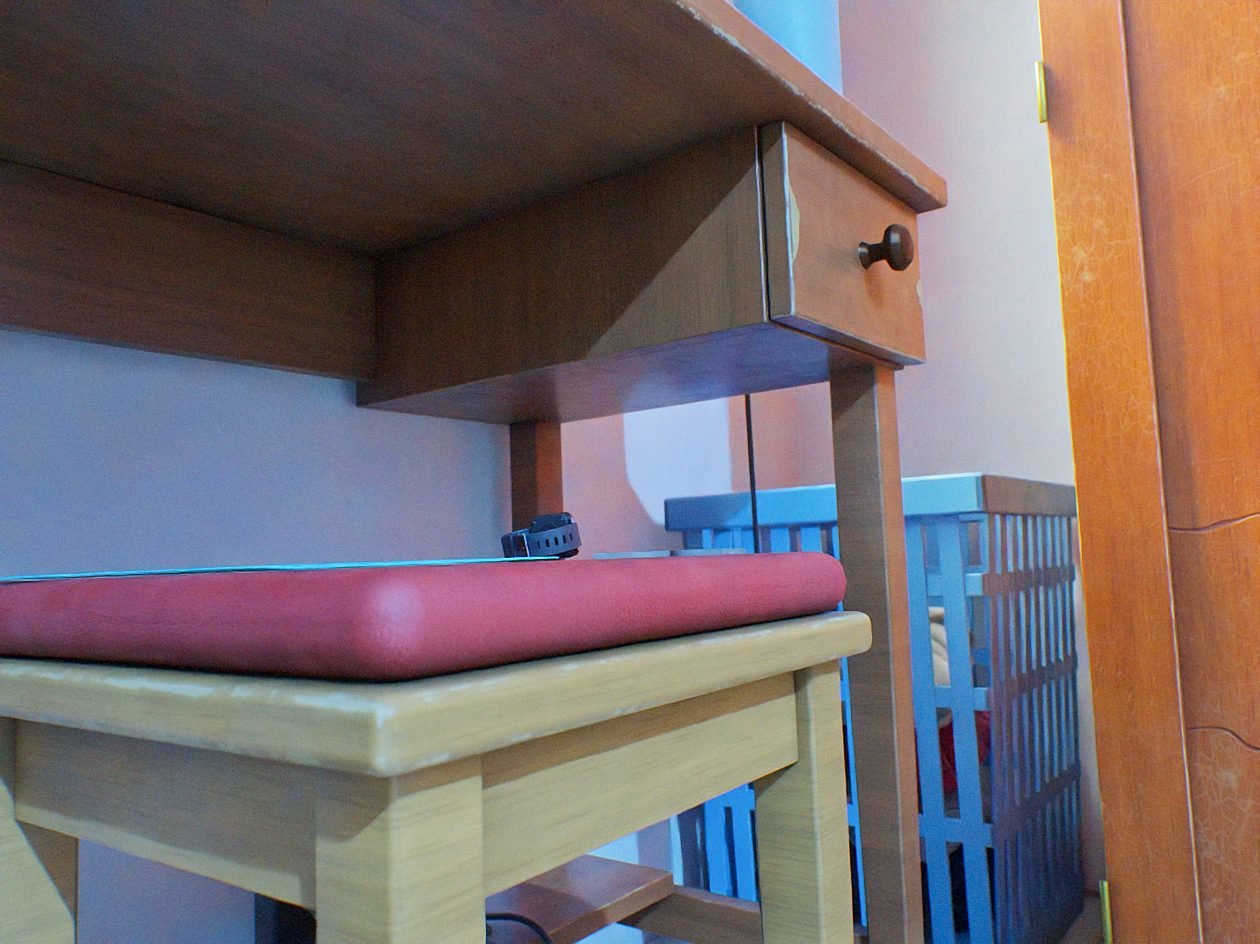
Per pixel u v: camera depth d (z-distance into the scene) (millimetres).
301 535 799
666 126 588
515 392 784
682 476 1250
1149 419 704
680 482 1245
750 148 589
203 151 599
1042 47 764
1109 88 732
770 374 747
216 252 707
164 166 618
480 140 598
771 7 699
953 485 926
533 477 934
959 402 1359
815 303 590
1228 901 666
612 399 836
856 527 721
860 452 722
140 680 290
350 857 244
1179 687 685
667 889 811
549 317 689
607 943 1058
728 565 372
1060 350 1278
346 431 843
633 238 644
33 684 328
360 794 243
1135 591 705
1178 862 680
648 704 307
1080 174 742
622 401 849
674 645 327
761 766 403
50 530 648
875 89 1462
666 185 628
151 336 663
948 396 1369
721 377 752
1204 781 678
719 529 1099
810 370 737
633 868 833
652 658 310
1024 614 1016
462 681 247
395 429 886
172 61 492
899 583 719
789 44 693
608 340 653
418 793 243
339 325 787
